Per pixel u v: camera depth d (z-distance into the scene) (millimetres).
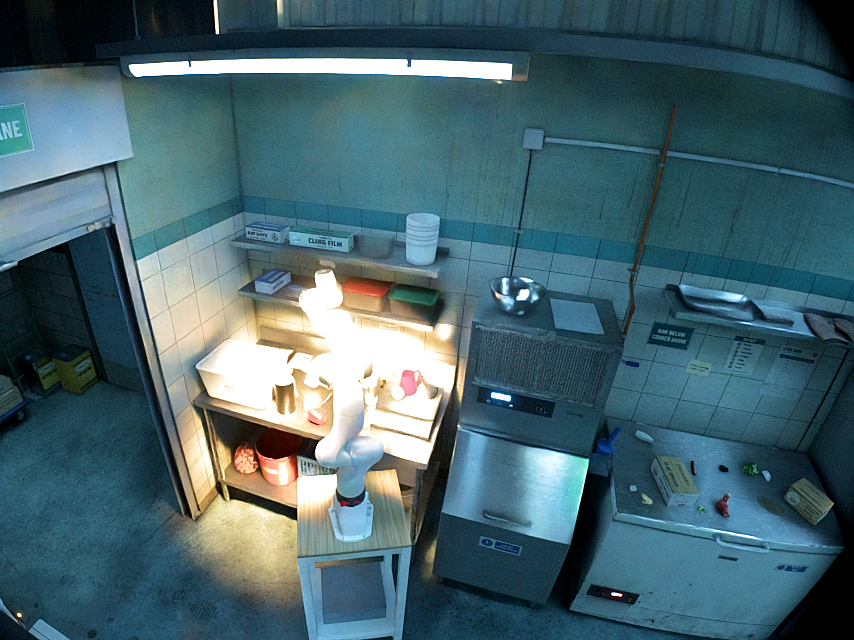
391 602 2158
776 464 2032
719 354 2123
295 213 2547
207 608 2213
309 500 1888
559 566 2024
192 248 2290
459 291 2432
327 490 1938
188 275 2296
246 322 2886
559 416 1955
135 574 2342
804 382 2027
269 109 2328
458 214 2253
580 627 2164
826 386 1994
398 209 2342
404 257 2289
